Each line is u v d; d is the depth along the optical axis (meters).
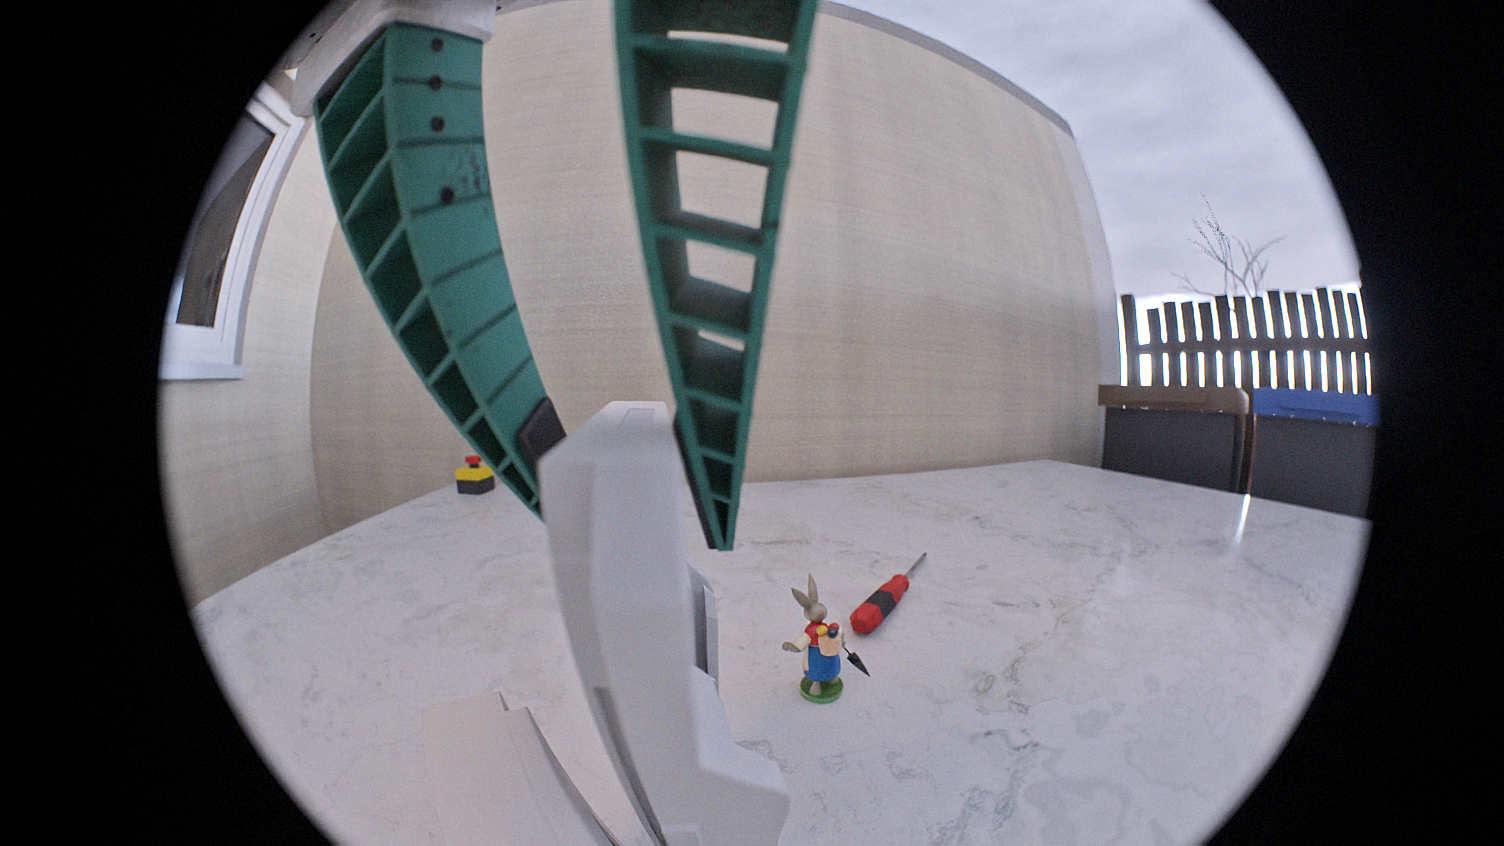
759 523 0.574
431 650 0.173
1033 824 0.065
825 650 0.191
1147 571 0.263
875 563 0.416
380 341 0.632
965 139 1.031
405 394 0.670
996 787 0.099
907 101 0.963
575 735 0.145
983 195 1.054
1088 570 0.311
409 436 0.680
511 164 0.692
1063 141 1.220
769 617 0.306
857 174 0.930
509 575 0.329
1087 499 0.582
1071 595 0.272
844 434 0.963
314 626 0.110
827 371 0.941
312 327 0.522
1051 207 1.164
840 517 0.601
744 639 0.271
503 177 0.692
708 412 0.057
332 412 0.583
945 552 0.431
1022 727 0.137
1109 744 0.091
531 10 0.577
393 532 0.355
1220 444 0.525
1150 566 0.271
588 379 0.802
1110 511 0.489
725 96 0.819
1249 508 0.285
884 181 0.953
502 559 0.364
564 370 0.786
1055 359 1.174
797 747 0.156
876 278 0.960
